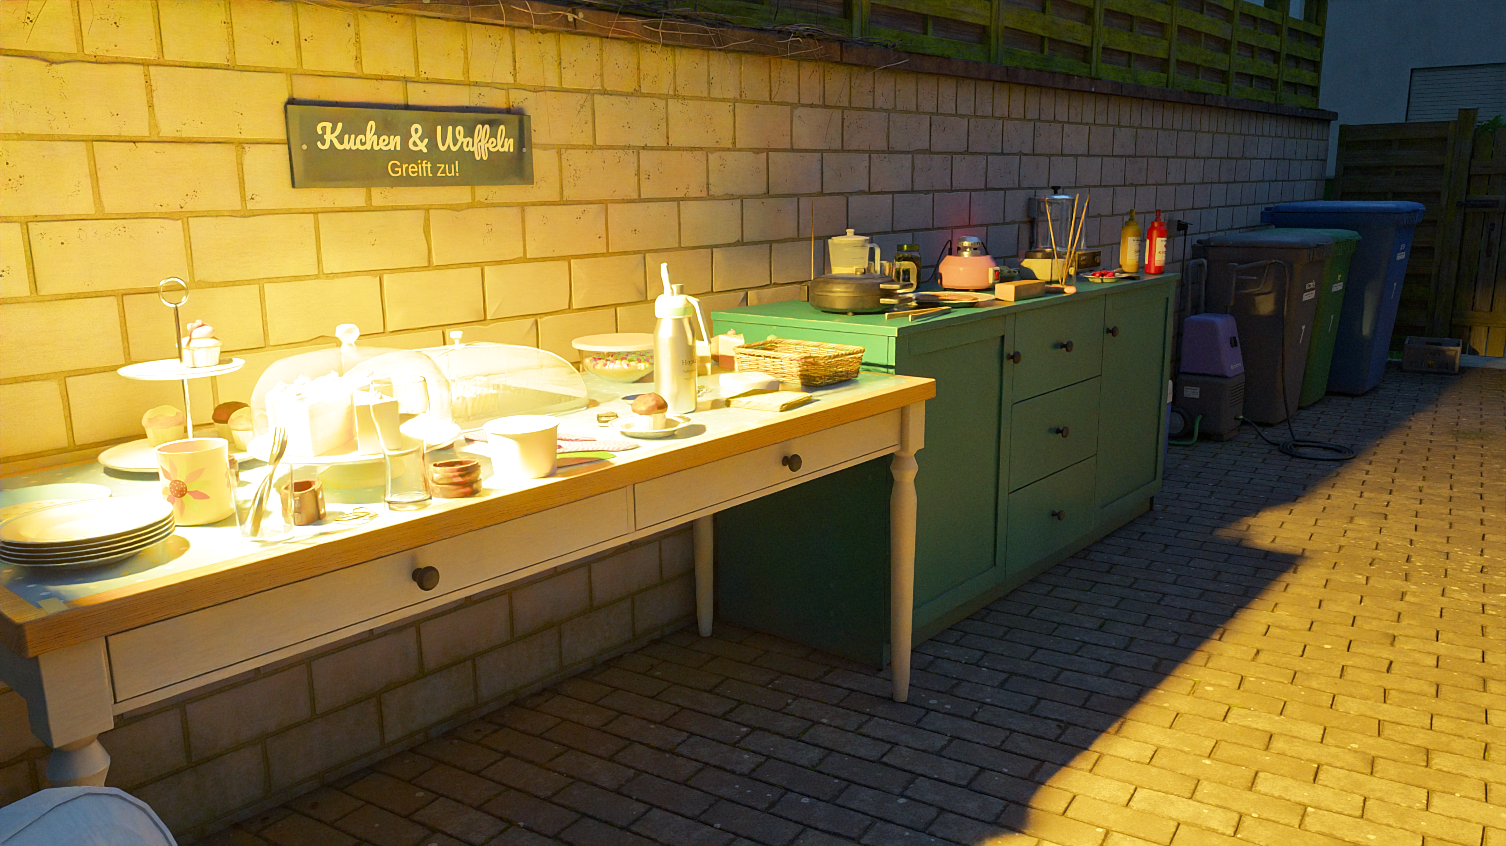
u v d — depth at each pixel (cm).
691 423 197.6
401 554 153.8
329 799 224.8
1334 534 381.3
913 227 370.8
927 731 249.3
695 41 277.9
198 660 134.2
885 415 241.8
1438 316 712.4
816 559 288.5
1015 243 426.0
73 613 119.4
